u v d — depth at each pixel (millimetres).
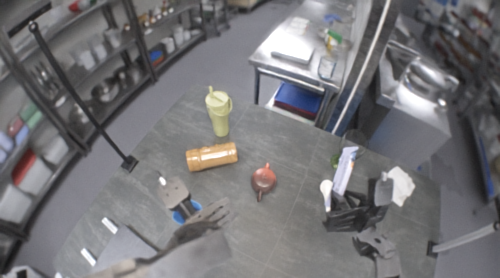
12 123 1148
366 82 770
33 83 1065
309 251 552
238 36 3133
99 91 2032
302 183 689
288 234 590
